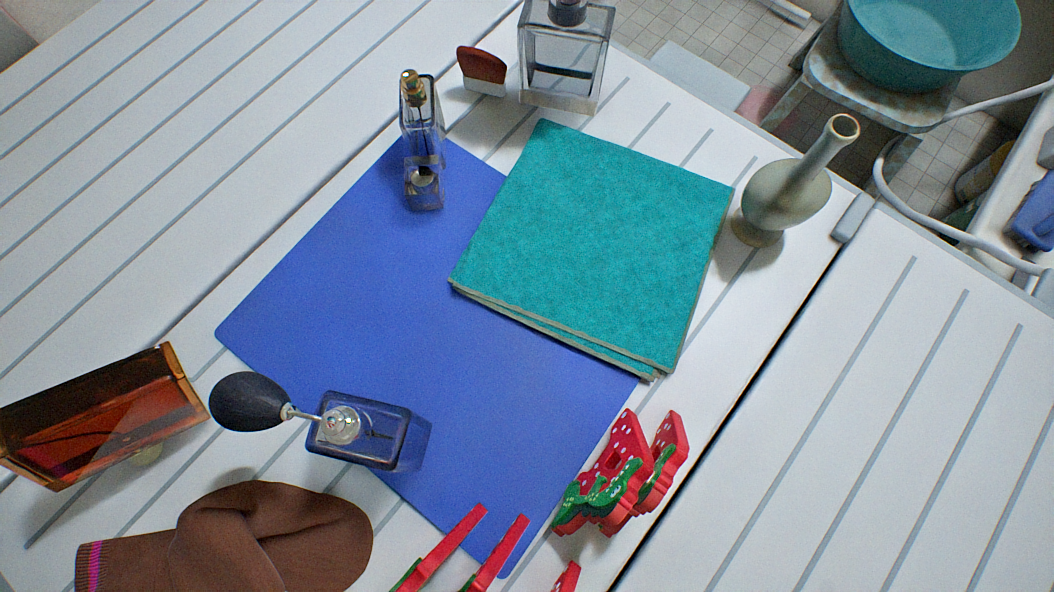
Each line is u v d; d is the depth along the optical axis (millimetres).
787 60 1227
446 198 468
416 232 457
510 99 508
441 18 545
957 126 1159
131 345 429
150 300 442
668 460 322
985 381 409
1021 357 415
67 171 488
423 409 406
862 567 366
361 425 298
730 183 473
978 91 1146
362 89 515
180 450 400
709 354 420
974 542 370
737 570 367
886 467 389
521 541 373
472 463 392
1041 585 360
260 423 282
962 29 900
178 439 403
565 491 380
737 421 402
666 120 497
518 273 434
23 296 445
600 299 426
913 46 916
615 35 1259
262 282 443
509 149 489
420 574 298
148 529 381
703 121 496
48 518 384
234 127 502
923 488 383
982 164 1035
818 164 356
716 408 406
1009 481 384
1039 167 777
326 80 519
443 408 406
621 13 1282
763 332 426
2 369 423
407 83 397
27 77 528
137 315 438
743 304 434
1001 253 688
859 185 1110
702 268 437
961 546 370
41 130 505
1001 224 746
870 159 1132
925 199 1097
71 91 520
